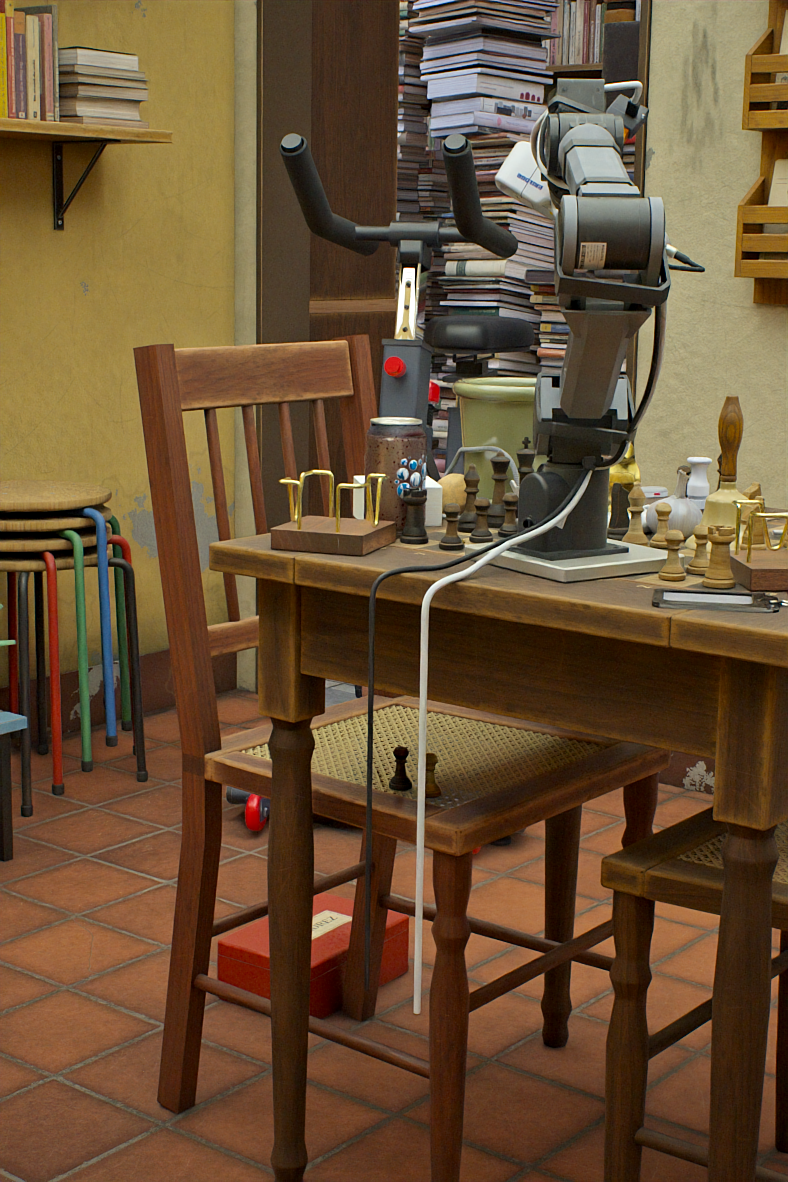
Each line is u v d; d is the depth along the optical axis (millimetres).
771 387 3374
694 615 1555
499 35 5070
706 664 1588
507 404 2074
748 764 1567
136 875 3065
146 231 3928
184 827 2153
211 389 2151
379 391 4569
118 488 3963
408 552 1844
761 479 3413
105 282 3855
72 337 3803
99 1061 2373
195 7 3954
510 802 1954
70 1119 2216
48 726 3885
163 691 4147
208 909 2174
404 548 1868
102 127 3522
